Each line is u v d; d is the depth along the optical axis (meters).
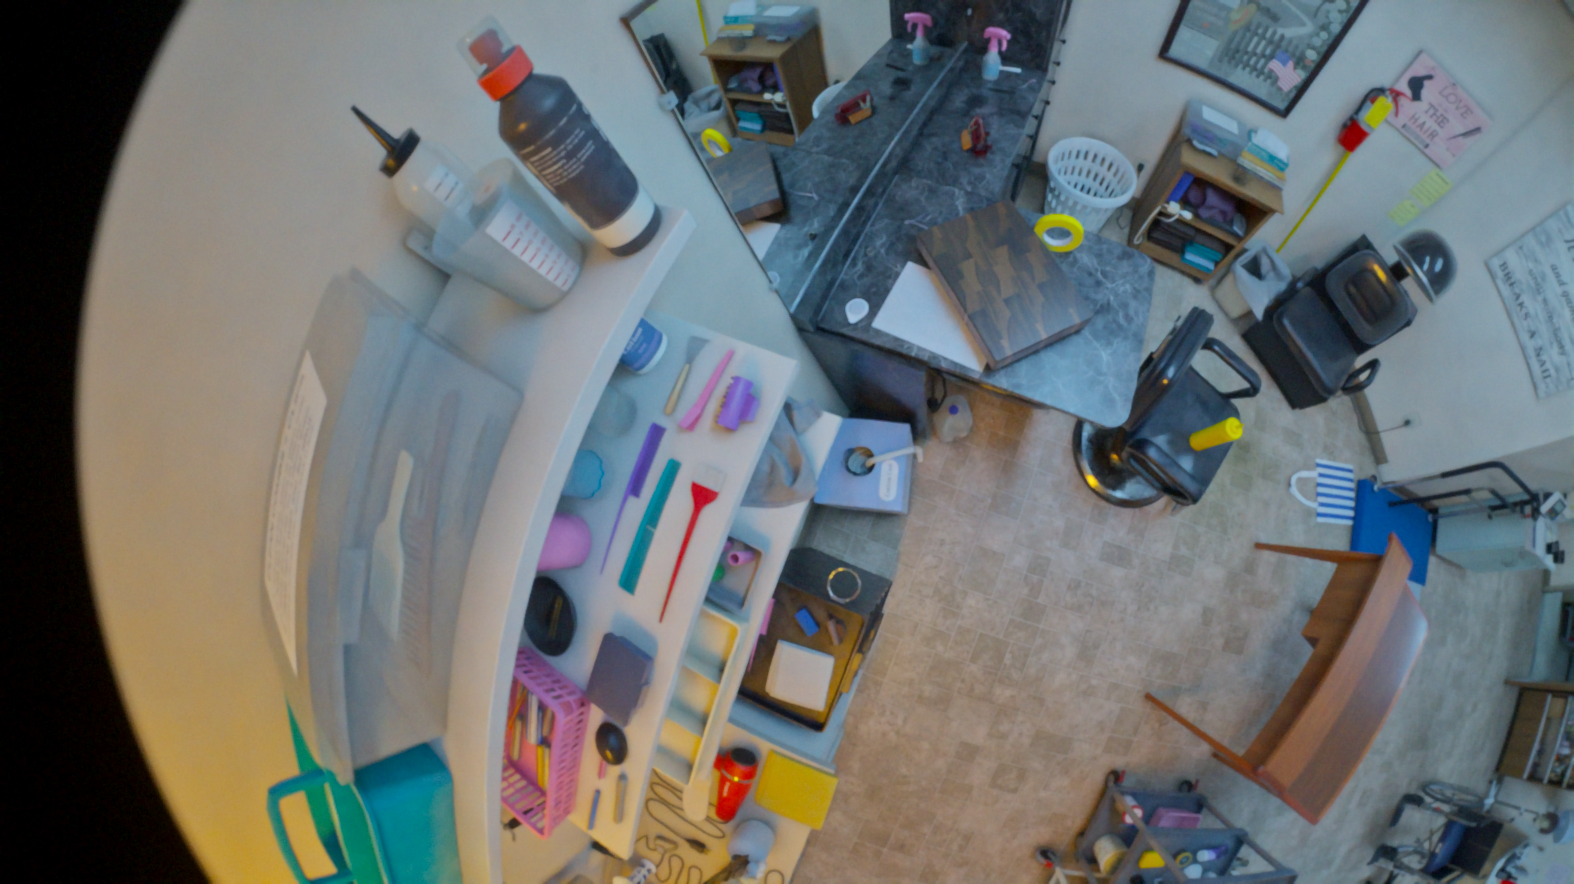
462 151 0.209
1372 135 1.110
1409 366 1.570
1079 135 1.980
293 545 0.066
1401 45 0.684
